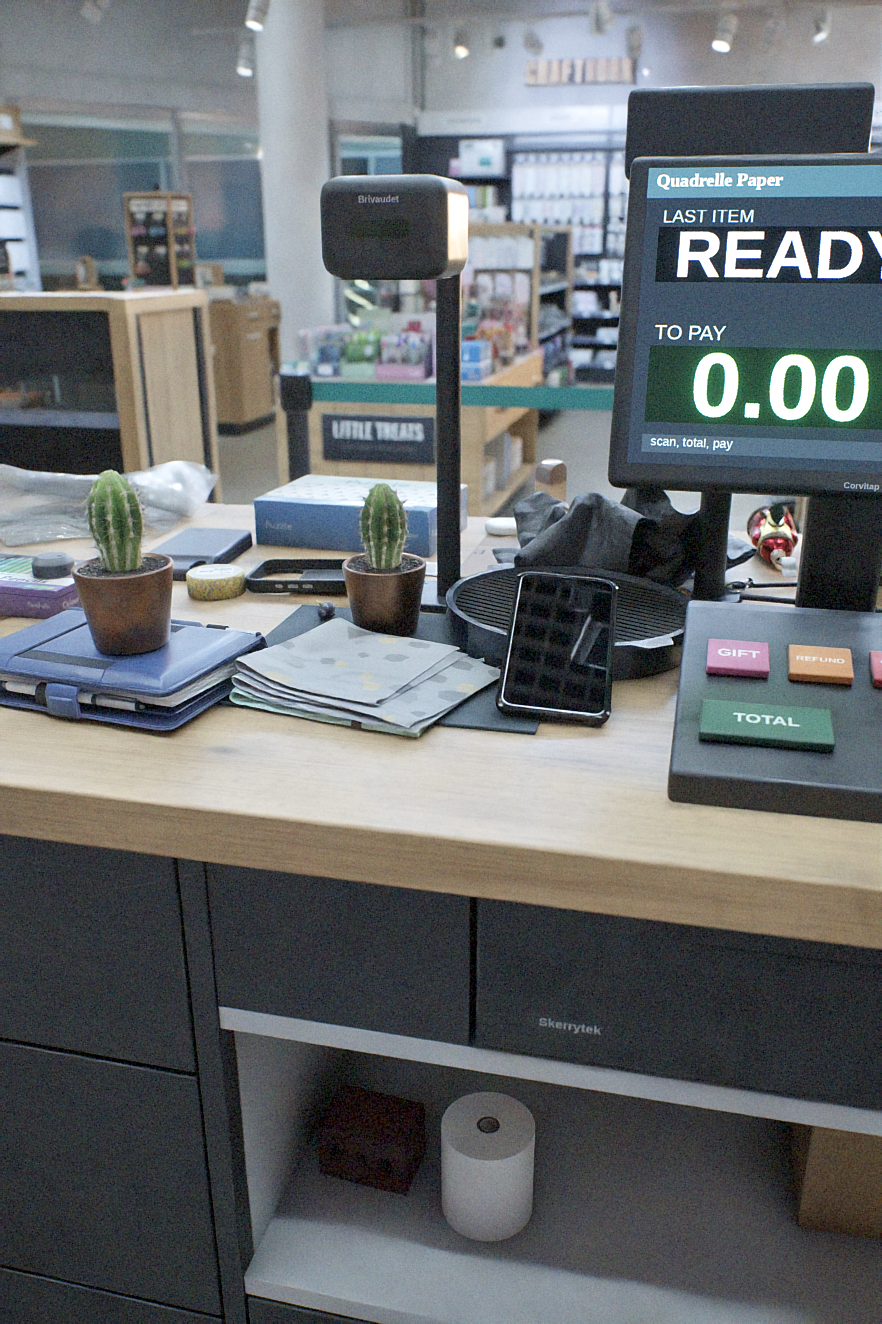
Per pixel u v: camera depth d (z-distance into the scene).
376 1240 0.847
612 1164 0.917
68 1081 0.787
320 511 1.184
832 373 0.796
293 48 7.930
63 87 8.323
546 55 10.034
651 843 0.610
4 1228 0.862
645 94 0.885
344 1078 1.014
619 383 0.833
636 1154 0.927
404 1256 0.834
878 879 0.574
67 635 0.822
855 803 0.629
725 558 1.012
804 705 0.698
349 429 4.714
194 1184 0.793
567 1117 0.967
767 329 0.805
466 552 1.186
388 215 0.728
